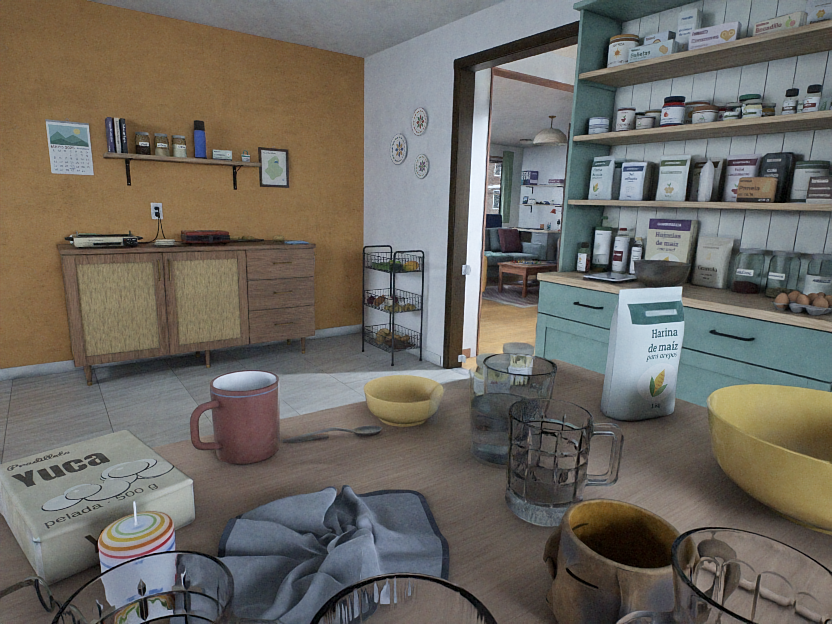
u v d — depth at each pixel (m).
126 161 3.587
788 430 0.668
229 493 0.573
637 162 2.290
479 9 3.261
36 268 3.414
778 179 1.953
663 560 0.406
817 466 0.474
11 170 3.248
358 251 4.767
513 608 0.422
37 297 3.446
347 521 0.508
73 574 0.442
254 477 0.607
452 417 0.794
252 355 4.121
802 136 1.957
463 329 4.147
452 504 0.565
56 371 3.576
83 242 3.189
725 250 2.157
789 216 2.017
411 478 0.615
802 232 1.988
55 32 3.246
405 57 3.973
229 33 3.813
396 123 4.158
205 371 3.713
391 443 0.703
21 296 3.396
